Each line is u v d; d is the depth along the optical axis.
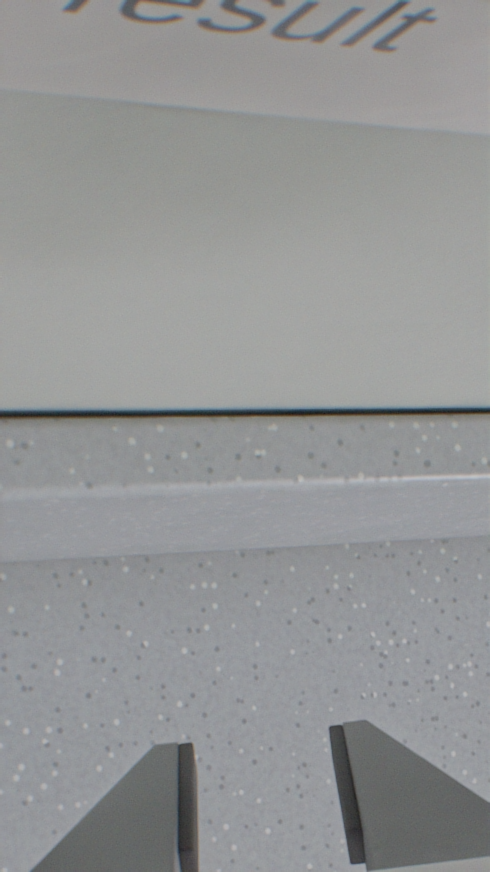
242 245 0.306
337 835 0.559
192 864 0.227
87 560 0.521
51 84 0.218
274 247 0.309
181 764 0.248
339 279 0.335
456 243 0.321
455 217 0.306
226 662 0.542
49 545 0.483
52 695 0.512
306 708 0.556
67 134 0.245
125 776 0.244
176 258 0.308
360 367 0.412
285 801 0.550
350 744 0.247
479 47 0.224
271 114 0.237
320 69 0.224
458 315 0.375
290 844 0.550
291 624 0.555
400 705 0.575
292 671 0.554
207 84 0.224
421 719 0.578
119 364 0.379
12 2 0.195
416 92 0.236
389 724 0.572
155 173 0.265
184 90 0.225
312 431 0.446
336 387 0.430
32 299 0.322
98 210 0.278
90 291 0.321
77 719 0.516
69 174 0.260
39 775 0.508
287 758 0.551
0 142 0.245
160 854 0.219
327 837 0.557
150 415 0.434
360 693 0.567
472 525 0.561
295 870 0.550
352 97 0.235
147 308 0.338
